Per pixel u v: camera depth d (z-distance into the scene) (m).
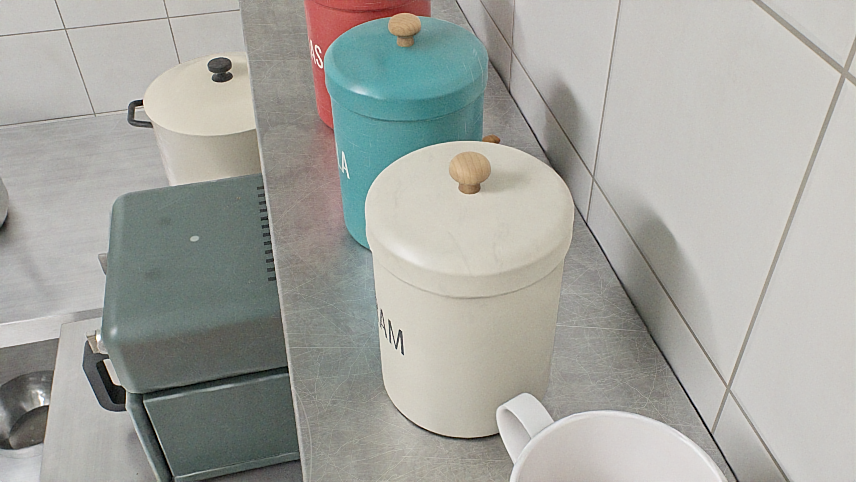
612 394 0.503
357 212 0.586
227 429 1.028
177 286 0.933
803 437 0.393
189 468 1.061
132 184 1.585
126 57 1.708
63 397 1.203
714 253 0.446
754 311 0.416
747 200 0.406
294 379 0.515
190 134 1.354
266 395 1.003
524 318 0.422
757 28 0.374
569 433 0.392
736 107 0.402
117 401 1.126
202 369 0.947
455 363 0.434
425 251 0.392
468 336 0.419
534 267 0.396
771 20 0.363
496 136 0.695
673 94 0.462
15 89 1.698
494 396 0.455
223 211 1.033
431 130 0.524
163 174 1.608
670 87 0.464
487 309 0.406
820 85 0.338
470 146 0.455
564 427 0.388
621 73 0.525
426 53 0.528
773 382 0.410
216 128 1.357
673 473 0.390
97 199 1.551
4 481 1.781
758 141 0.388
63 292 1.365
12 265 1.416
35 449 1.768
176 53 1.728
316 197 0.652
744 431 0.447
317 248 0.607
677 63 0.452
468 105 0.527
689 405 0.497
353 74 0.516
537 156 0.691
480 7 0.828
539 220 0.406
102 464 1.117
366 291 0.572
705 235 0.452
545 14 0.645
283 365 0.980
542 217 0.408
